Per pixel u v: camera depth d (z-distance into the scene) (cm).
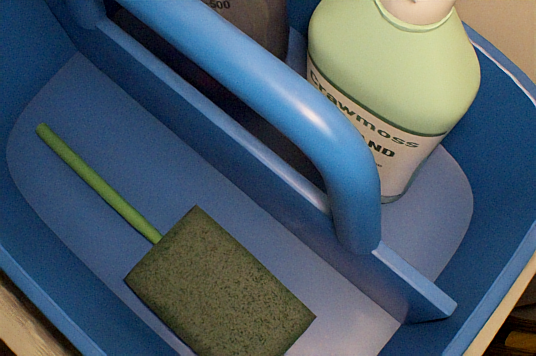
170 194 37.3
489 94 30.3
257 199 35.4
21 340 35.2
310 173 37.4
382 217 36.6
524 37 30.6
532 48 30.9
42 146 38.4
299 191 26.3
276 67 18.1
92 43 33.5
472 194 36.4
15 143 38.3
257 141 27.0
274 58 18.5
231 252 33.4
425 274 35.3
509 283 25.3
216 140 30.0
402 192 34.6
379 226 23.6
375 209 21.1
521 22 29.8
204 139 32.2
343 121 18.0
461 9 32.6
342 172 18.5
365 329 34.7
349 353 34.3
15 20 33.4
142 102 37.5
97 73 39.7
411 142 25.5
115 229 36.7
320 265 35.8
